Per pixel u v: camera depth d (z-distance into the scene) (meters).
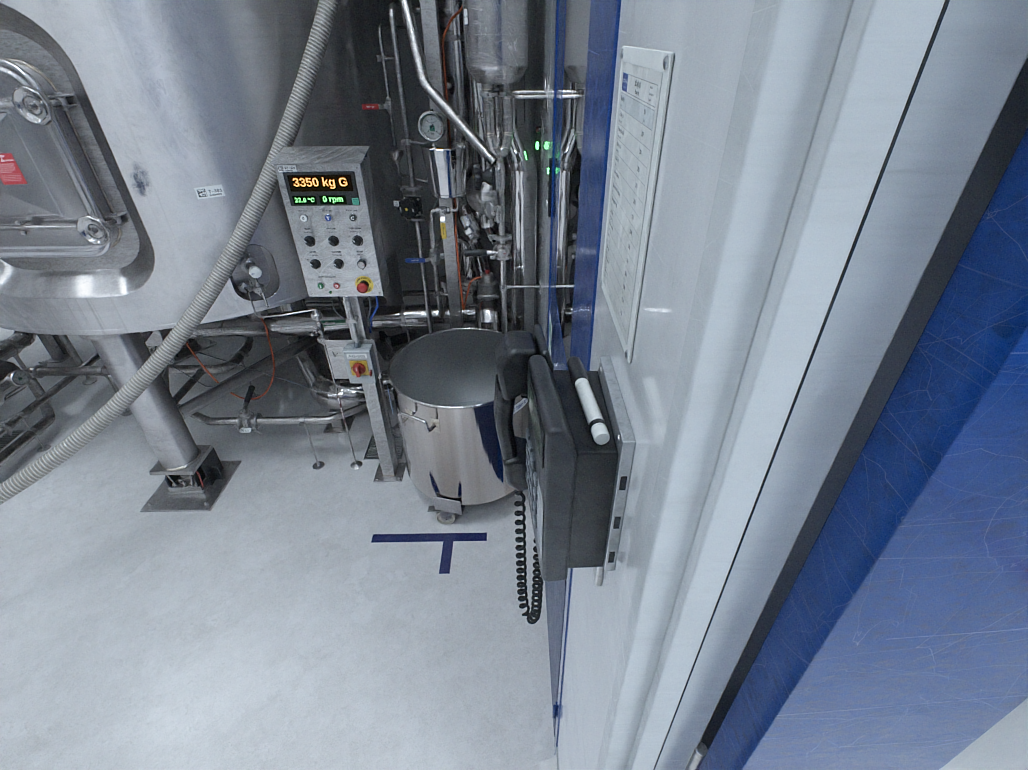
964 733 0.466
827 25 0.194
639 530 0.432
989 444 0.250
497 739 1.587
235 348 3.563
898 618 0.342
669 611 0.425
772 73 0.203
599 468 0.466
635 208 0.416
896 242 0.244
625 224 0.454
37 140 1.520
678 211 0.318
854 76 0.192
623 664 0.492
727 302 0.261
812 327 0.254
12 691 1.711
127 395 1.785
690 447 0.319
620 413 0.472
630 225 0.435
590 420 0.473
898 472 0.283
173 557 2.145
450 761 1.540
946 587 0.323
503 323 2.148
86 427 1.756
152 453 2.677
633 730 0.561
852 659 0.372
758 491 0.323
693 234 0.292
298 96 1.708
